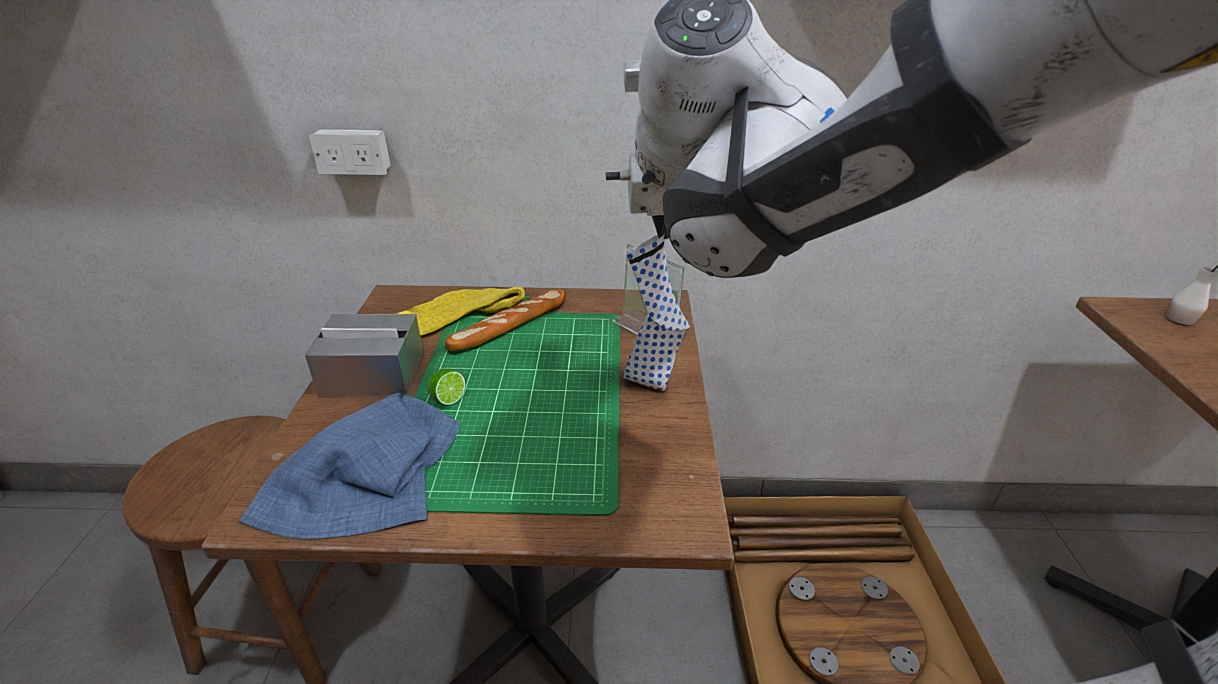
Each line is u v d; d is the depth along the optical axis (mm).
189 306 1317
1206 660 272
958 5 291
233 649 1296
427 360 994
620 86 1054
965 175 1128
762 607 1380
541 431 857
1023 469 1538
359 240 1223
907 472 1551
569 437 847
